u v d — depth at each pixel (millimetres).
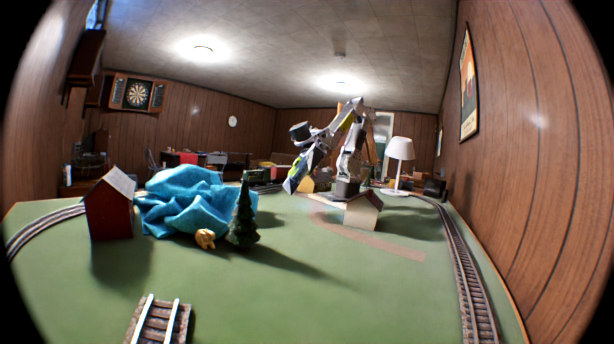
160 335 106
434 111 3269
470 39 605
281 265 305
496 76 404
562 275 69
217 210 444
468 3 466
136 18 868
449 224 592
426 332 159
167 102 2912
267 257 323
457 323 161
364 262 342
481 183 583
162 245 273
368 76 2452
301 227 488
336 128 701
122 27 889
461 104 1044
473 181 700
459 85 1120
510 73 294
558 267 85
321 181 928
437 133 3252
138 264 199
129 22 872
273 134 5681
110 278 141
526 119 247
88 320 61
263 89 3696
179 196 376
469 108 830
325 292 247
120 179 278
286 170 987
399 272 307
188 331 131
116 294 125
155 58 1853
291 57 2173
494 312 150
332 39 1648
